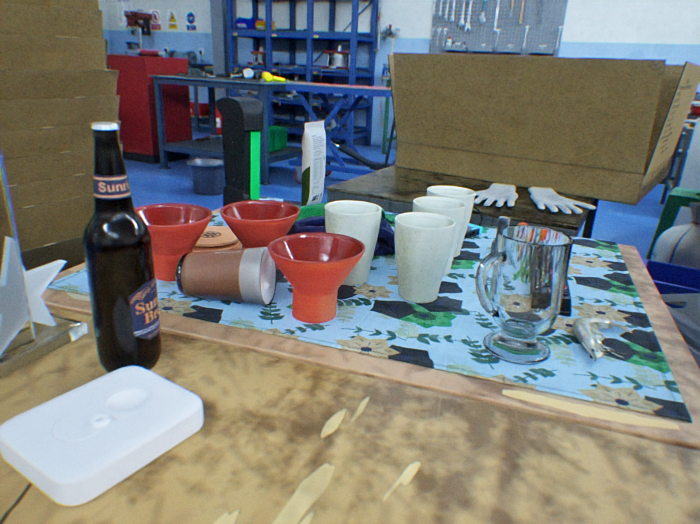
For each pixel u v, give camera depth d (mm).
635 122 1283
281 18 7021
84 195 1723
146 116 4902
